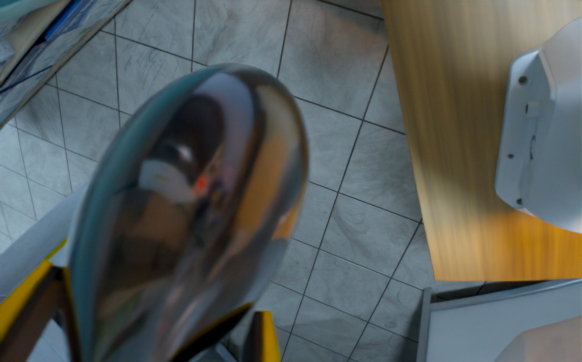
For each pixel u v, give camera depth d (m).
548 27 0.349
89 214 0.078
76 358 0.062
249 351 0.083
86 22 1.230
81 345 0.063
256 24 1.326
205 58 1.450
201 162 0.082
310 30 1.281
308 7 1.246
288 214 0.095
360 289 1.816
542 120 0.343
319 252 1.776
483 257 0.500
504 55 0.375
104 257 0.070
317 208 1.650
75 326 0.066
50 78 1.736
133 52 1.532
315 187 1.597
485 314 1.433
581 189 0.287
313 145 1.498
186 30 1.416
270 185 0.090
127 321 0.064
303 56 1.332
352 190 1.549
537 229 0.457
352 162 1.484
